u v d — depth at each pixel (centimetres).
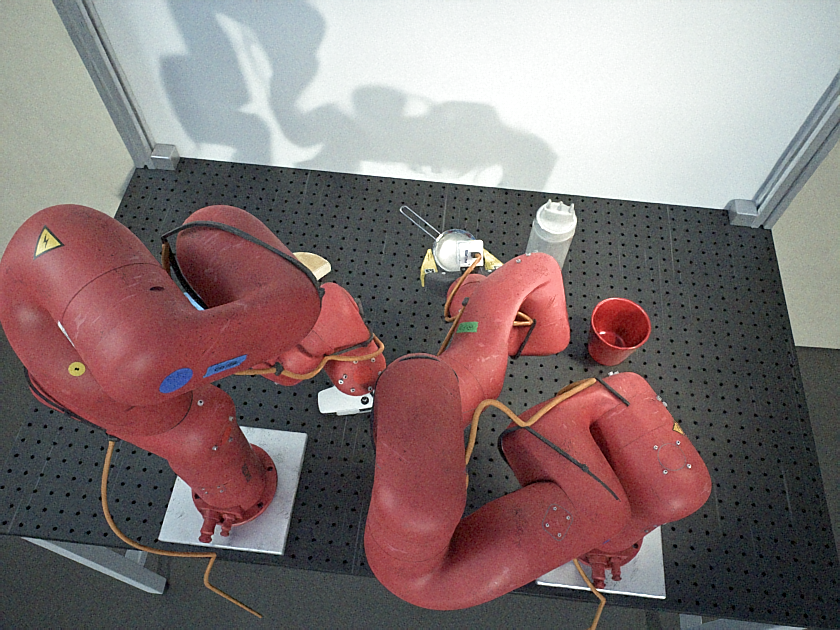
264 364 73.9
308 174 133.5
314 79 114.3
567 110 114.3
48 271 47.4
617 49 103.0
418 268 122.4
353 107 118.8
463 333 79.3
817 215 149.2
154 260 50.6
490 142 122.6
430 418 62.3
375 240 125.4
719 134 115.3
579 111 114.2
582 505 66.0
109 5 105.9
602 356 109.8
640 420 73.1
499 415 107.9
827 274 167.9
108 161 150.5
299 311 54.9
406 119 119.9
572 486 66.9
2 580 161.7
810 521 100.4
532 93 112.0
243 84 116.9
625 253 125.3
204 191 130.5
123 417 60.0
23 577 162.1
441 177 132.1
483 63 107.9
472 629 158.7
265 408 107.5
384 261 123.0
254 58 111.8
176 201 129.1
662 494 70.1
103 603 159.6
